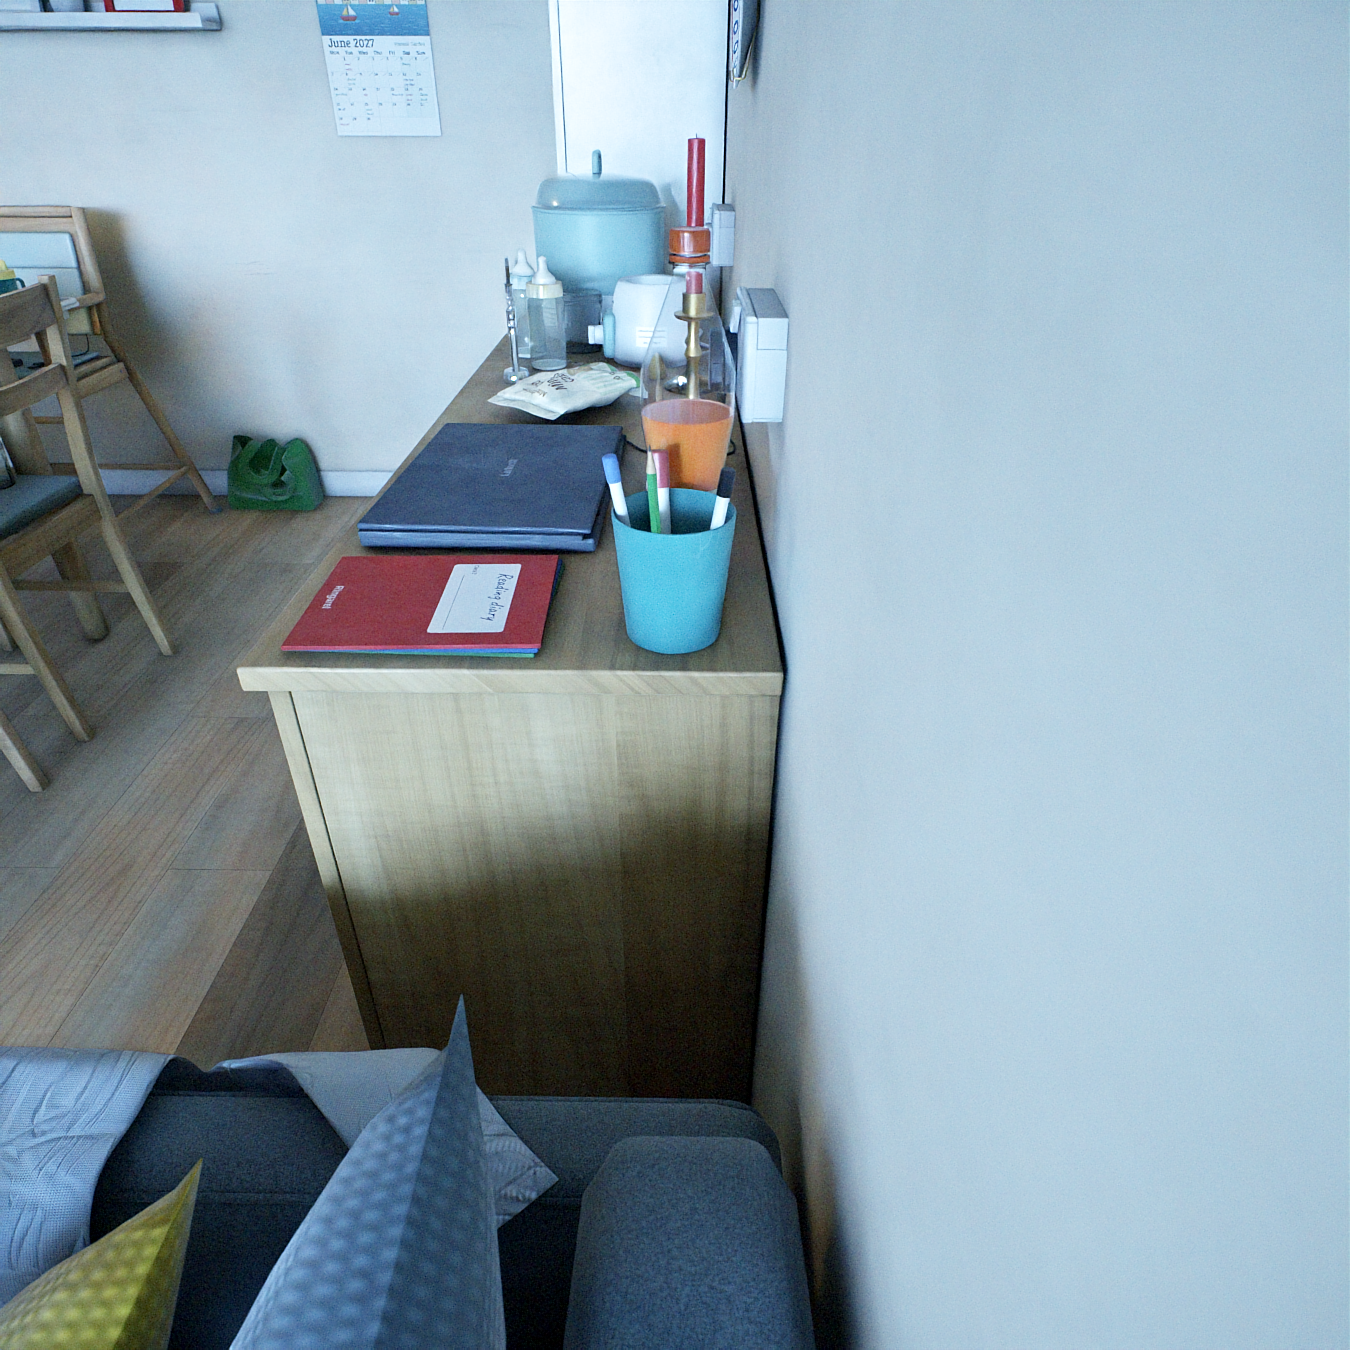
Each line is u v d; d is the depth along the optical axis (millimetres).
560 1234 555
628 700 708
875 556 388
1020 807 221
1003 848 232
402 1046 950
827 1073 498
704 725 720
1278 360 127
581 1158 566
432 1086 370
